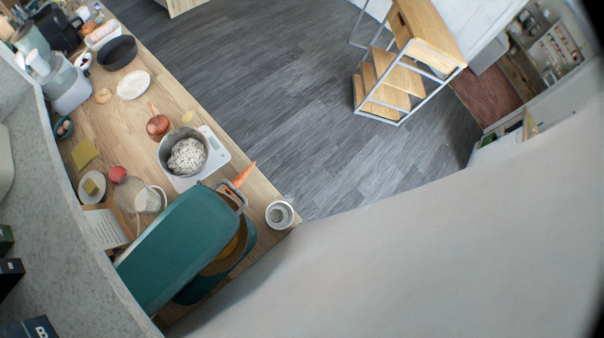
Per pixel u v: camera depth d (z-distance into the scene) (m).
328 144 1.755
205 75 1.942
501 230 0.055
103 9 1.072
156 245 0.354
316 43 2.067
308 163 1.713
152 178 0.756
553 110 0.695
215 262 0.606
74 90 0.759
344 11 2.272
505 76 2.243
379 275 0.126
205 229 0.361
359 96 1.812
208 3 2.280
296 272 0.282
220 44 2.054
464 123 1.850
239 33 2.099
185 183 0.732
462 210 0.095
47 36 0.749
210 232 0.360
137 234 0.668
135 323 0.128
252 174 0.757
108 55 0.926
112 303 0.131
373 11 2.190
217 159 0.752
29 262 0.136
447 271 0.074
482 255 0.059
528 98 1.910
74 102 0.804
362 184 1.666
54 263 0.137
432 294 0.072
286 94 1.879
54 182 0.155
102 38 0.925
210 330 0.301
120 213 0.705
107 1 2.465
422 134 1.792
